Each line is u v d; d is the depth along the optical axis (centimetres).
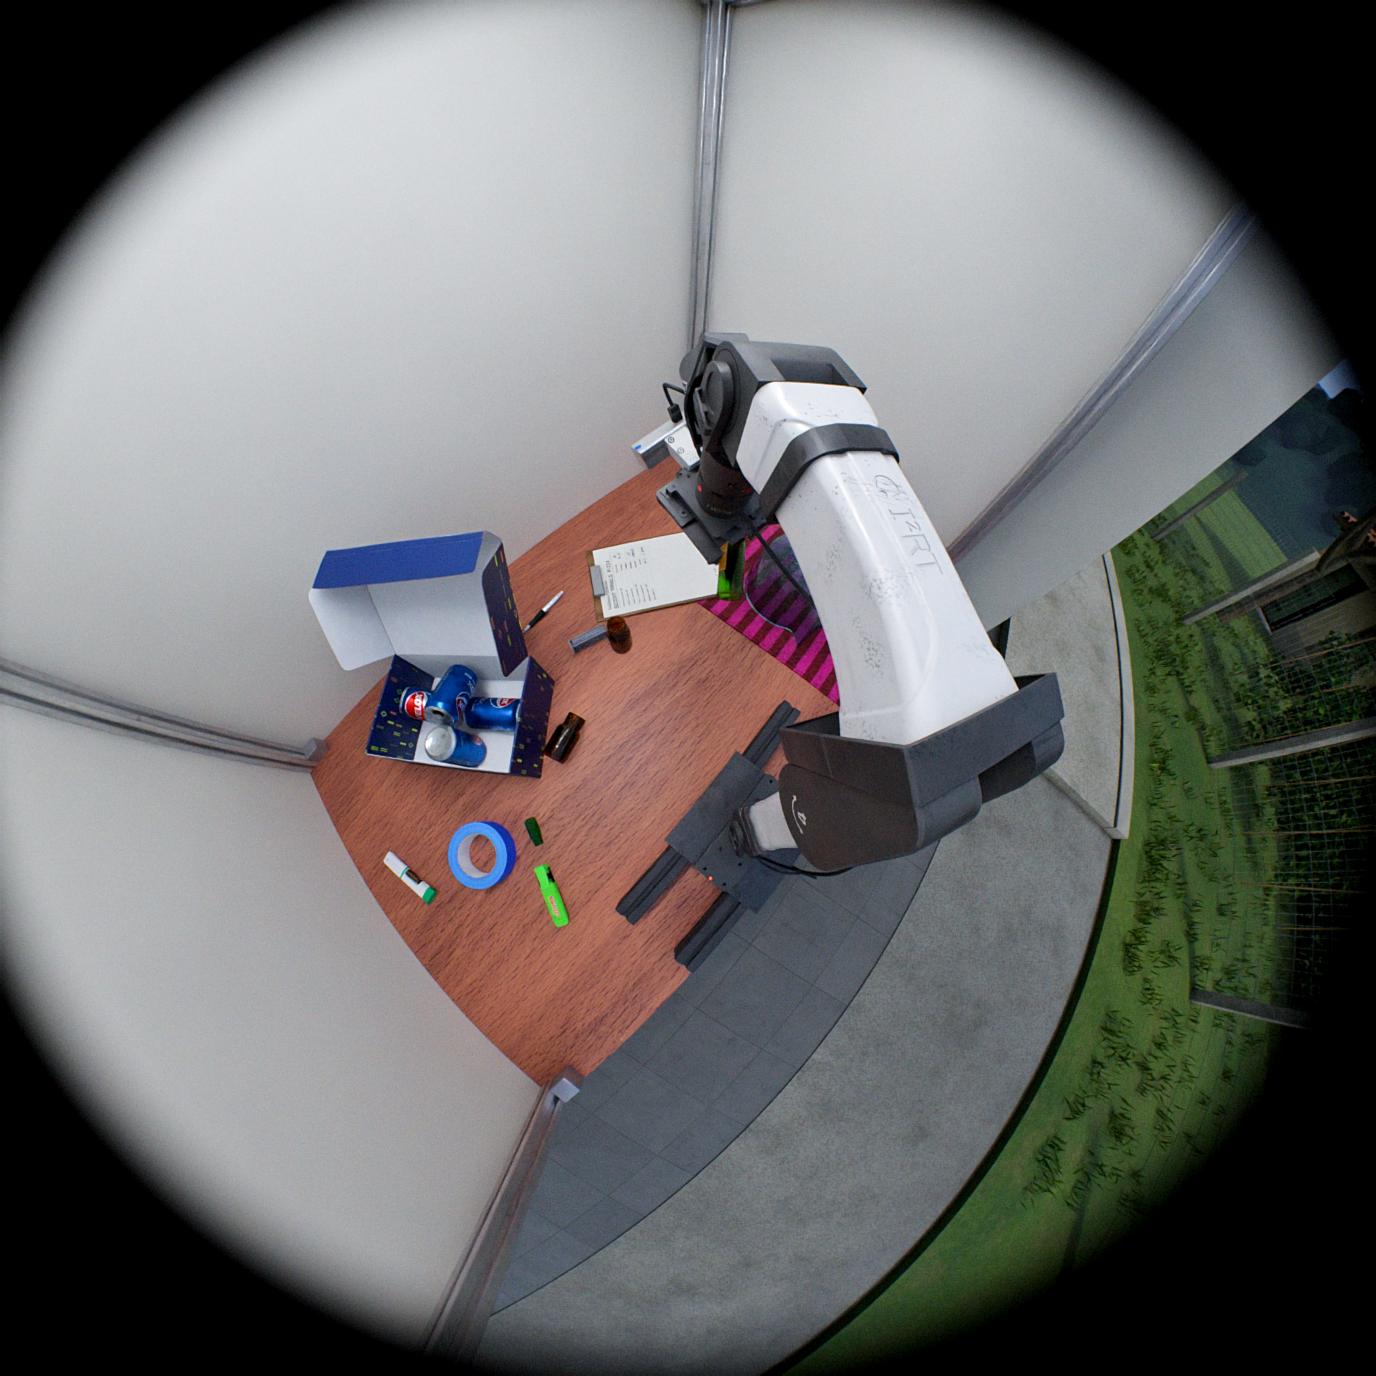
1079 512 45.7
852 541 11.1
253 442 23.0
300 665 45.0
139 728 21.0
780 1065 79.4
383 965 34.7
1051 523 52.2
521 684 63.3
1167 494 29.0
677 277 50.7
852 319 44.9
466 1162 16.1
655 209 35.6
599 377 58.8
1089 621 157.3
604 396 63.4
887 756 8.7
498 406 48.1
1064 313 21.8
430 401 38.8
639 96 17.2
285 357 20.3
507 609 43.1
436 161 14.8
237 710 36.9
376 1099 17.0
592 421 66.2
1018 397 35.8
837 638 13.6
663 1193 53.4
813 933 101.8
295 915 29.0
